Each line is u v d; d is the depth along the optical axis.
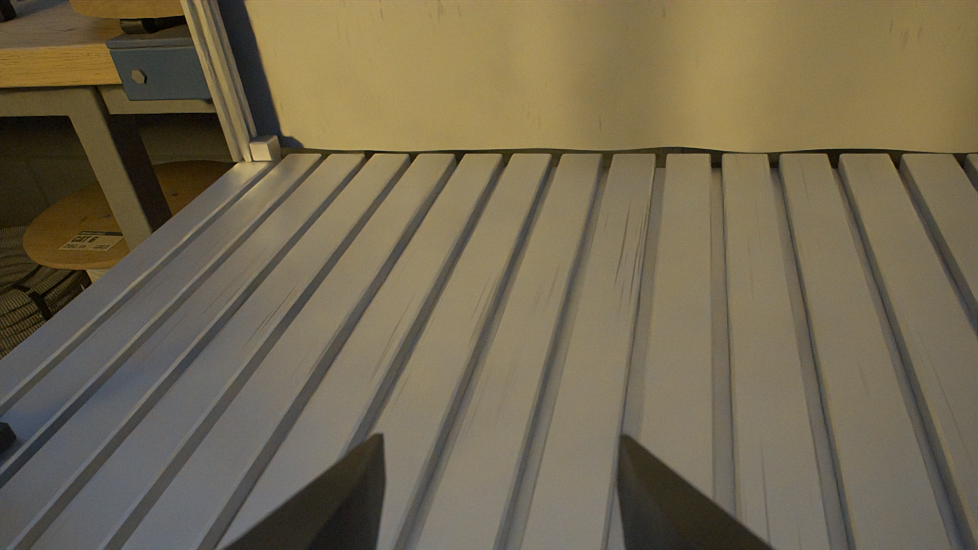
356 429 0.342
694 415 0.324
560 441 0.320
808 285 0.396
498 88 0.566
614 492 0.306
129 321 0.439
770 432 0.311
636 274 0.422
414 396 0.355
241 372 0.389
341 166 0.601
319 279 0.468
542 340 0.380
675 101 0.542
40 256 1.209
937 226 0.434
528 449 0.330
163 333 0.424
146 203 0.859
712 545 0.087
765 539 0.268
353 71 0.585
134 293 0.477
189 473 0.328
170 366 0.396
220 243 0.510
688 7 0.502
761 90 0.513
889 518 0.270
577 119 0.564
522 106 0.572
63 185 1.789
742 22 0.494
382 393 0.370
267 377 0.379
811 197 0.475
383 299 0.429
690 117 0.546
